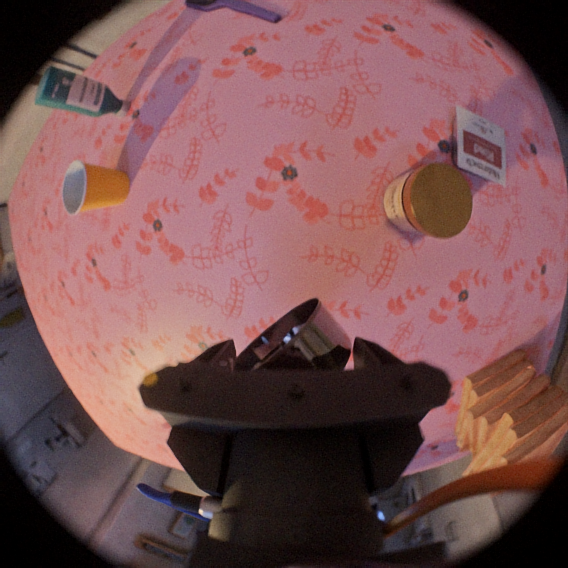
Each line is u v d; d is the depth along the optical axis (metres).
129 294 0.328
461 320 0.255
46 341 0.507
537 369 0.253
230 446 0.078
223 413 0.055
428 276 0.246
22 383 1.211
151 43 0.170
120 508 0.528
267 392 0.063
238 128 0.222
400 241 0.239
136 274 0.311
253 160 0.234
